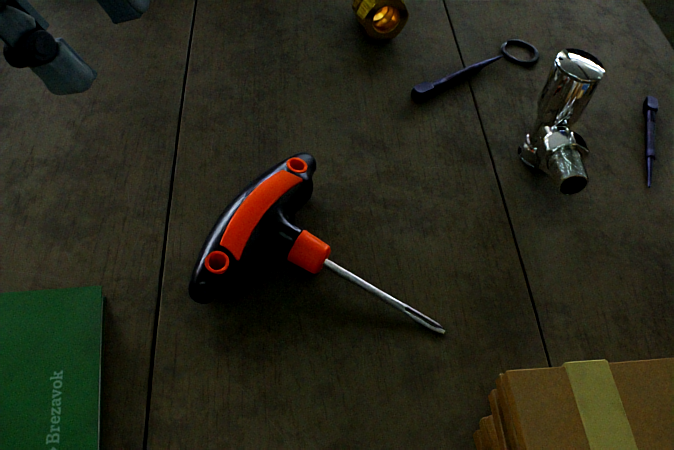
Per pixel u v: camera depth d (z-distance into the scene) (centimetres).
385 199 40.7
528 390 27.1
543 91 40.0
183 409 30.9
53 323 31.5
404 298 36.3
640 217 42.5
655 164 46.0
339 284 36.4
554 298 37.6
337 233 38.6
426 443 31.3
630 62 53.7
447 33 52.6
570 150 39.3
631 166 45.5
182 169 40.2
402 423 31.8
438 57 50.4
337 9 52.8
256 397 31.8
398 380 33.2
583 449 25.7
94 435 28.4
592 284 38.6
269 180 36.5
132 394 31.1
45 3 49.4
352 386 32.7
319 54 48.8
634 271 39.6
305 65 47.8
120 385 31.3
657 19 213.0
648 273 39.6
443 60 50.2
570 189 39.7
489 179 42.8
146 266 35.6
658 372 28.3
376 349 34.2
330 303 35.6
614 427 26.4
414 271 37.6
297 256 35.4
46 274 34.5
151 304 34.2
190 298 34.7
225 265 33.2
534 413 26.5
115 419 30.2
